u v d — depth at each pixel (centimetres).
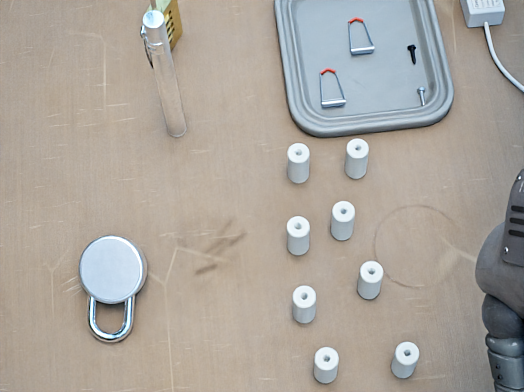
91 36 83.5
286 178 77.0
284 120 79.2
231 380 70.3
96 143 79.0
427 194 75.9
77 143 79.1
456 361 70.2
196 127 79.3
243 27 83.2
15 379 71.0
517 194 42.2
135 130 79.4
